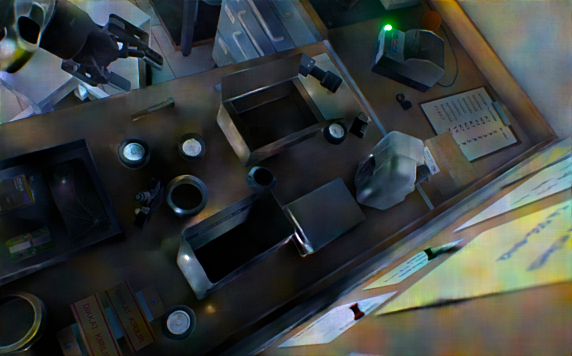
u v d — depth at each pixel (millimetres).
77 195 736
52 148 729
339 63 1100
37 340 637
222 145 883
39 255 681
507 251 241
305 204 833
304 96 918
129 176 788
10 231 681
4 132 742
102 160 782
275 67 860
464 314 183
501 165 1160
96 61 581
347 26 1170
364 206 945
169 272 743
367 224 929
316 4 1158
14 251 668
